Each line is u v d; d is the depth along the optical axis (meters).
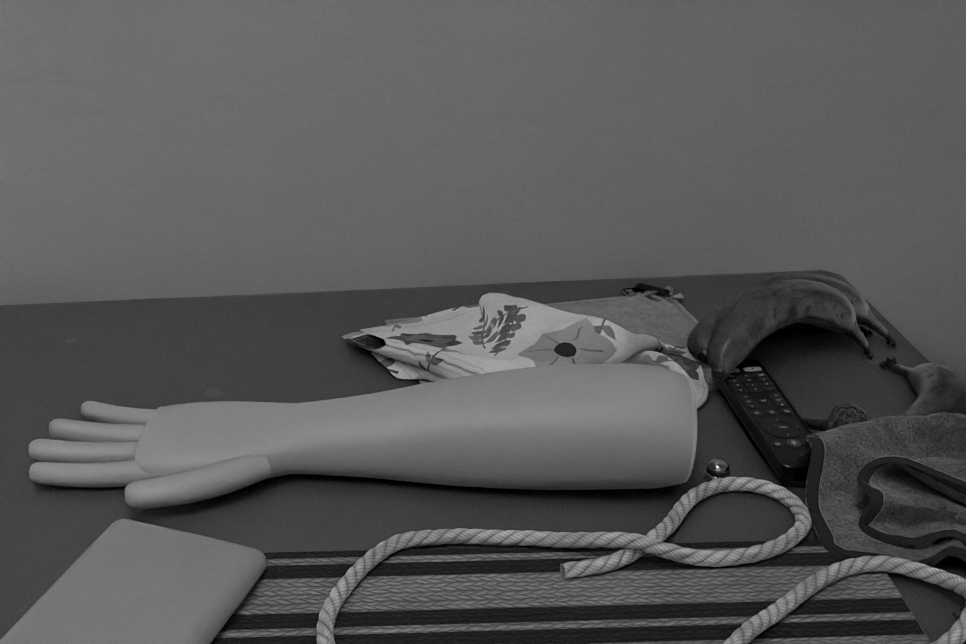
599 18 1.200
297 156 1.227
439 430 0.916
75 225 1.233
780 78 1.248
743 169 1.287
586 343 1.031
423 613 0.820
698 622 0.815
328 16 1.170
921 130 1.290
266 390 1.068
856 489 0.928
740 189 1.297
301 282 1.288
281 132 1.215
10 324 1.165
